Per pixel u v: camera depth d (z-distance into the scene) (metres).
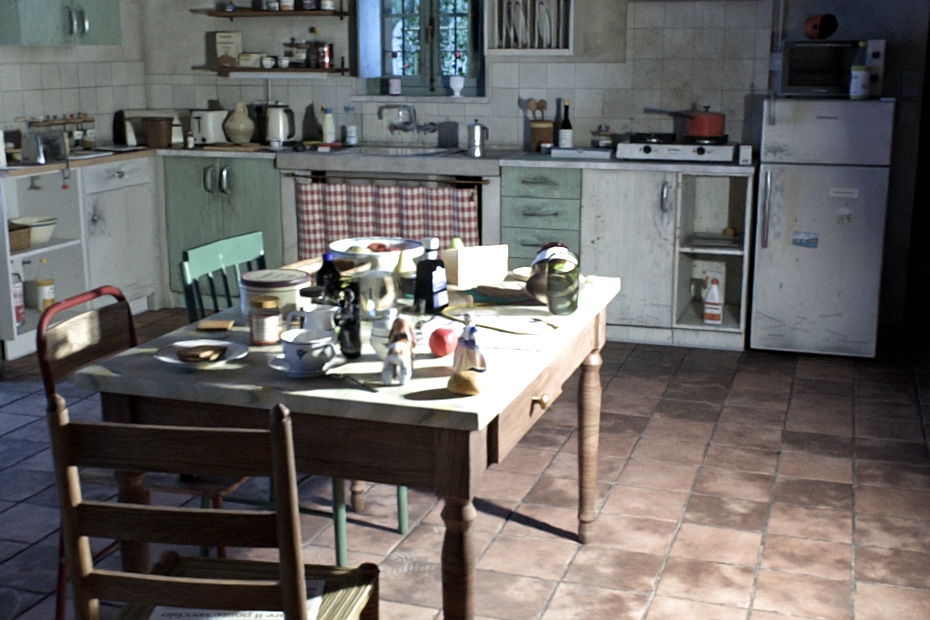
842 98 5.202
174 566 2.168
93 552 3.275
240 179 6.046
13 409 4.581
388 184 5.792
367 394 2.137
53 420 1.680
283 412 1.629
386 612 2.923
